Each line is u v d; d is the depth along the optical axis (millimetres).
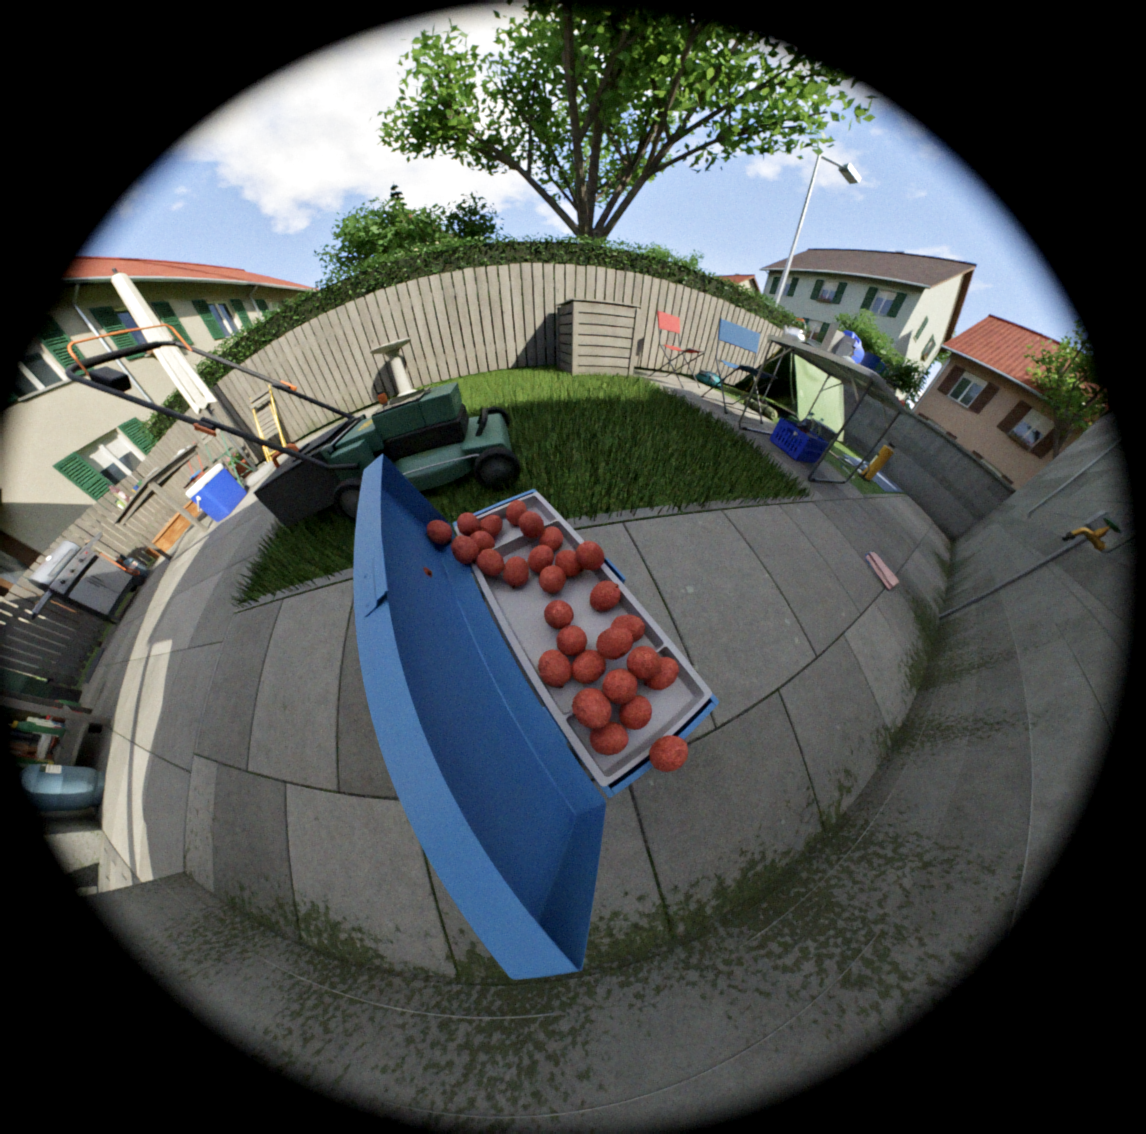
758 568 550
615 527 629
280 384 399
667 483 760
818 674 363
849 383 687
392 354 1385
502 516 452
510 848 94
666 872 194
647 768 203
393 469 281
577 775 202
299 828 171
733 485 780
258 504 936
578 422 1051
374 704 97
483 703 216
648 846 231
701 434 1050
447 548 388
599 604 321
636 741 242
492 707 225
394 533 260
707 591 513
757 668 398
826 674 359
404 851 205
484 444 661
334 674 388
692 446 914
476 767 138
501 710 236
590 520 644
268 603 487
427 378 1953
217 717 238
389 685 100
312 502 575
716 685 389
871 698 291
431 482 675
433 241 2705
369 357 1495
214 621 415
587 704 215
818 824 173
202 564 620
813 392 1681
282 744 267
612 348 1640
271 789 197
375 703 97
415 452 651
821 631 425
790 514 706
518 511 415
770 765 277
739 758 299
